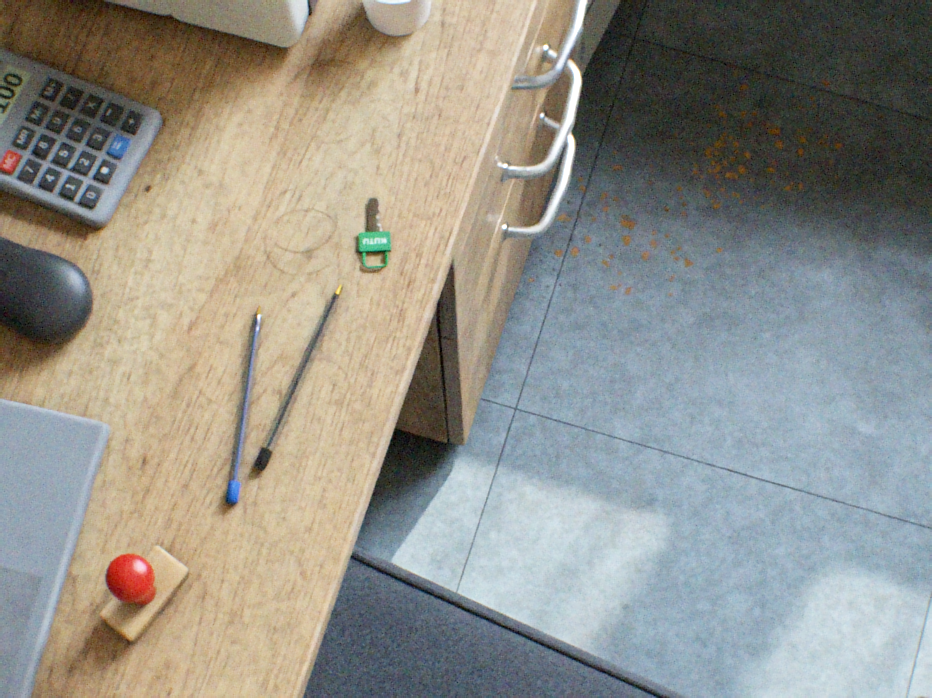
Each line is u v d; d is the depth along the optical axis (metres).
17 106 1.289
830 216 2.077
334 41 1.323
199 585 1.186
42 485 1.194
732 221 2.076
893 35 2.158
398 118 1.301
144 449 1.218
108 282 1.260
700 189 2.090
